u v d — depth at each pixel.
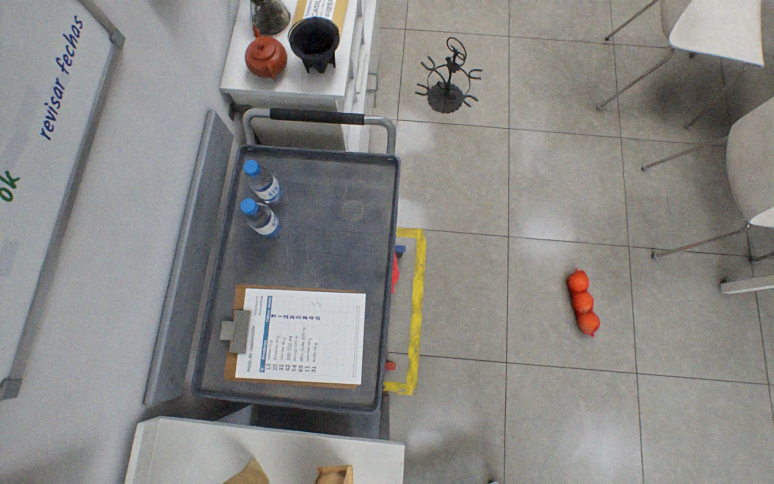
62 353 0.590
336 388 0.864
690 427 1.619
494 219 1.859
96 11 0.583
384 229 0.955
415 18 2.157
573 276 1.718
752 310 1.737
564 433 1.620
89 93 0.589
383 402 1.463
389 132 0.942
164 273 0.843
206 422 0.823
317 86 1.012
